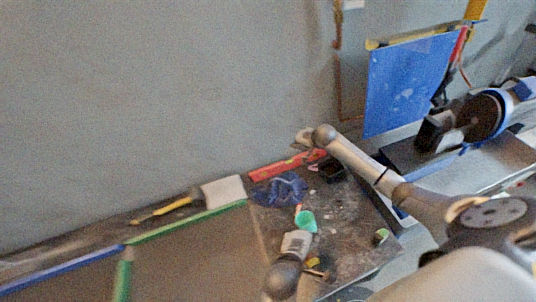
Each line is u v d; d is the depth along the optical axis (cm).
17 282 63.8
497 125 75.2
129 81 50.9
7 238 68.4
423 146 80.7
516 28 96.2
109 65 47.2
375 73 68.7
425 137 77.6
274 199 81.4
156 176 74.5
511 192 177.1
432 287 10.8
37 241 74.0
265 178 89.1
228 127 71.9
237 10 49.4
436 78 83.7
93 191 68.7
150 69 50.9
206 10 47.2
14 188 58.0
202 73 56.2
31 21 38.3
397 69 71.4
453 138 77.8
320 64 68.7
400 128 112.5
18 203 61.5
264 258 69.6
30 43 40.2
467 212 22.4
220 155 79.5
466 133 79.5
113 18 42.2
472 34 76.6
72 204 69.0
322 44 64.0
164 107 58.6
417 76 78.2
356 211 78.3
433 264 12.8
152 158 68.7
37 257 70.5
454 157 89.1
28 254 71.2
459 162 96.5
